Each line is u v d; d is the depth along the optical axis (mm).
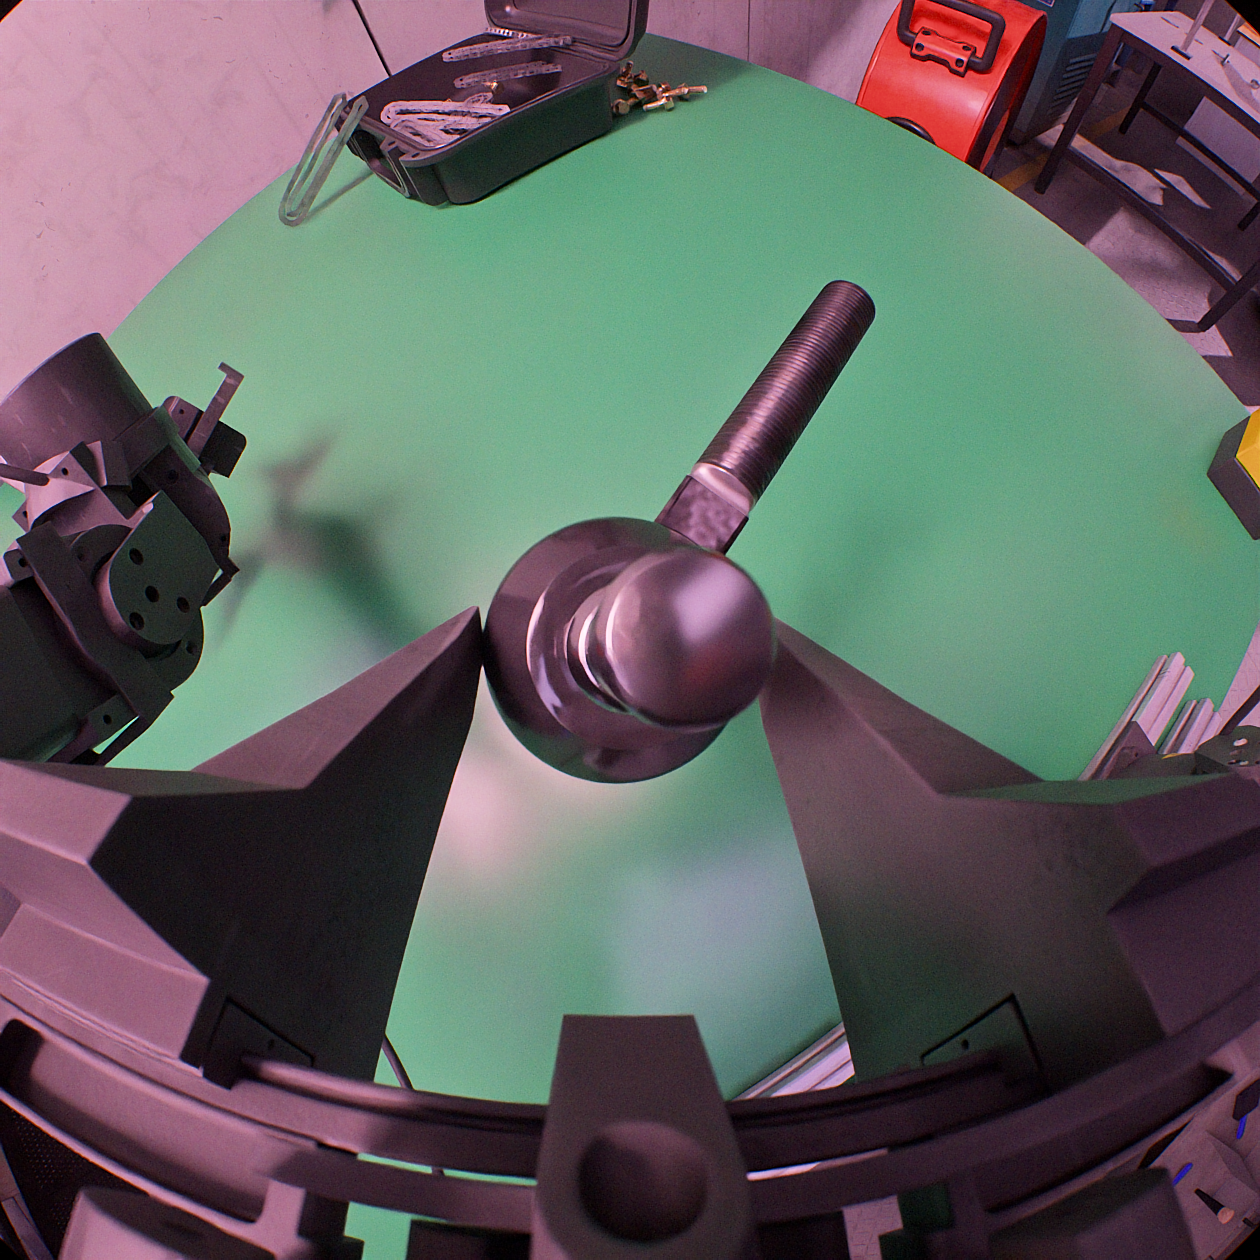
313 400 346
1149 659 236
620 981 243
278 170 510
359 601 304
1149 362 272
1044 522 262
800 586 273
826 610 269
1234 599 231
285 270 395
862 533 275
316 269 386
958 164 332
